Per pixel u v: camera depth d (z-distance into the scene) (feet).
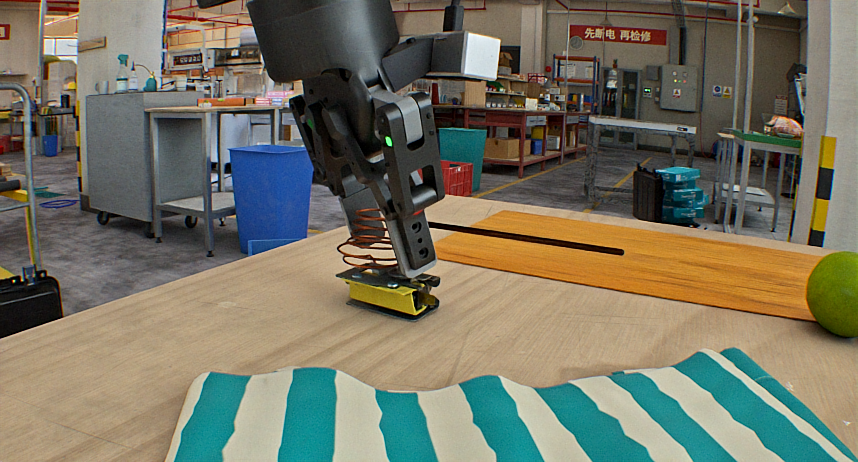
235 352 0.914
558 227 1.931
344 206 1.168
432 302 1.085
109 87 11.618
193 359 0.874
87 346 0.871
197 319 1.037
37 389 0.707
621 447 0.613
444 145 17.296
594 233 1.862
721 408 0.699
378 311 1.126
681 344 0.995
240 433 0.604
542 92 30.098
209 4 0.883
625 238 1.807
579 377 0.875
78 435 0.619
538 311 1.163
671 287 1.314
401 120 0.835
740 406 0.690
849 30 5.175
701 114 37.212
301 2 0.826
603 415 0.692
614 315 1.145
